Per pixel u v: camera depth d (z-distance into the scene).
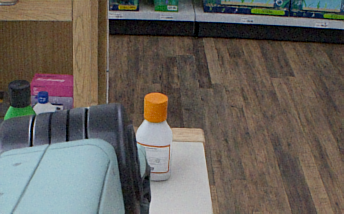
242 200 2.677
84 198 0.294
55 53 2.811
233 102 3.304
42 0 2.130
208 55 3.726
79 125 0.420
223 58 3.700
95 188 0.314
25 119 0.434
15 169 0.346
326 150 2.980
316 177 2.812
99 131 0.416
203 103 3.289
